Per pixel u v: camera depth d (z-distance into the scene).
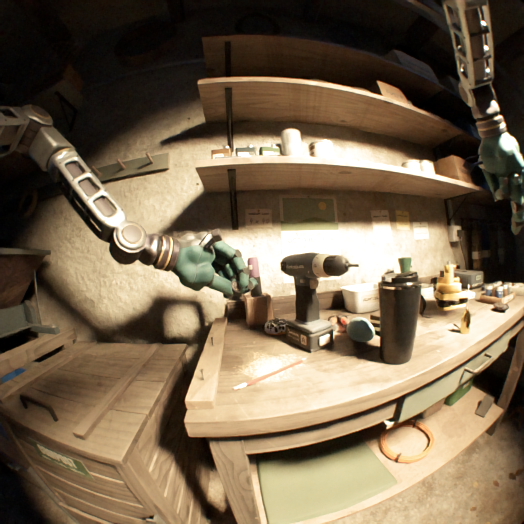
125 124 0.730
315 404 0.267
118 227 0.379
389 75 0.673
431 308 0.586
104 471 0.221
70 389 0.352
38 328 0.566
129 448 0.232
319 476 0.512
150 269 0.759
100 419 0.276
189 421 0.242
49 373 0.389
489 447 0.351
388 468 0.460
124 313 0.751
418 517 0.247
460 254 0.905
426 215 0.871
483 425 0.407
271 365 0.408
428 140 0.802
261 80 0.536
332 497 0.402
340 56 0.619
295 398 0.289
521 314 0.328
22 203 0.630
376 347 0.416
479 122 0.251
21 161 0.547
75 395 0.335
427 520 0.212
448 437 0.467
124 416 0.310
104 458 0.192
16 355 0.351
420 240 0.868
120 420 0.295
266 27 0.776
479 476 0.251
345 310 0.751
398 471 0.427
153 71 0.731
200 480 0.530
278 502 0.417
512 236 1.001
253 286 0.616
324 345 0.459
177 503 0.307
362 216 0.833
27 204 0.663
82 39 0.627
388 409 0.313
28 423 0.183
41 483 0.174
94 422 0.256
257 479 0.536
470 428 0.440
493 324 0.327
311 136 0.808
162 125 0.749
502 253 0.871
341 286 0.829
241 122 0.780
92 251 0.732
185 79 0.750
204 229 0.776
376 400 0.267
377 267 0.844
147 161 0.728
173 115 0.752
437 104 0.775
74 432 0.210
